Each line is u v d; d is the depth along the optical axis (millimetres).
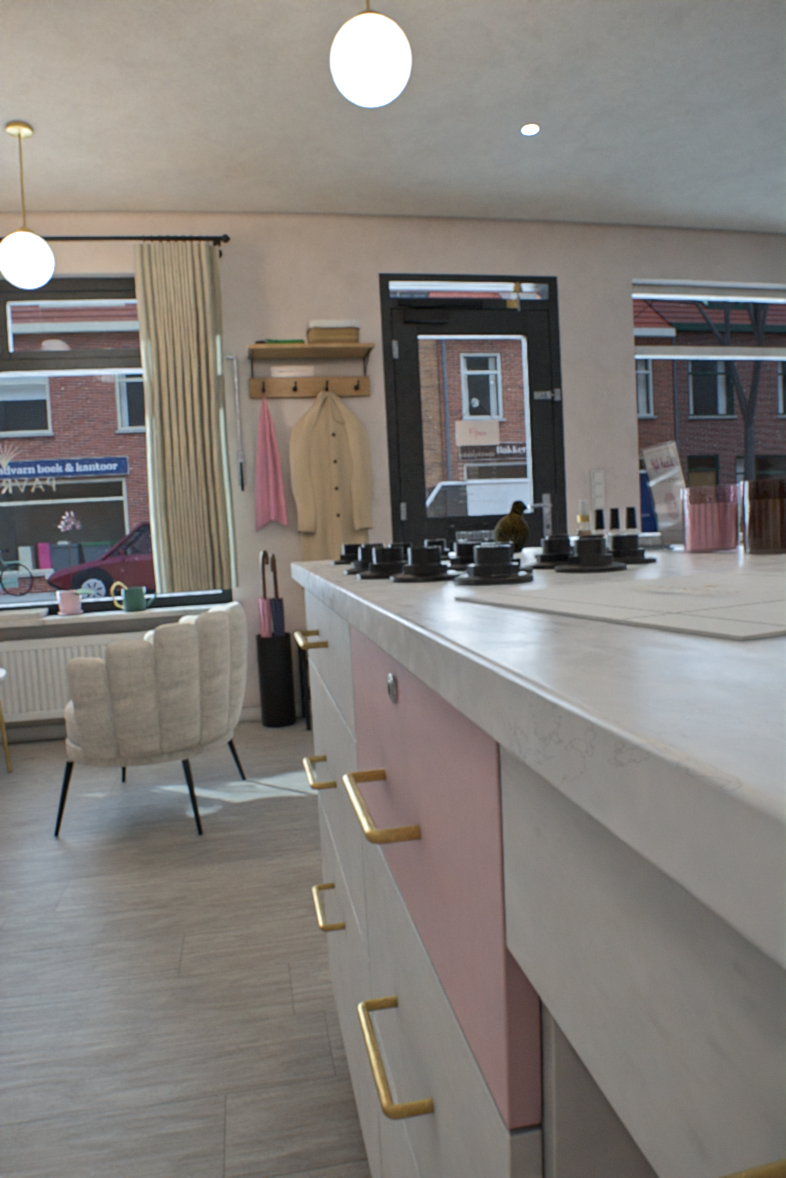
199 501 3516
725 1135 171
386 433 3893
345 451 3736
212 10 2196
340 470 3723
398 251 3837
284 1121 1167
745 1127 163
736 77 2661
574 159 3284
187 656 2336
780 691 196
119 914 1879
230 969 1613
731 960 167
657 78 2664
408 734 519
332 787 1034
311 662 1328
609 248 4051
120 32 2264
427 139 3059
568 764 202
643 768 162
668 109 2880
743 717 173
